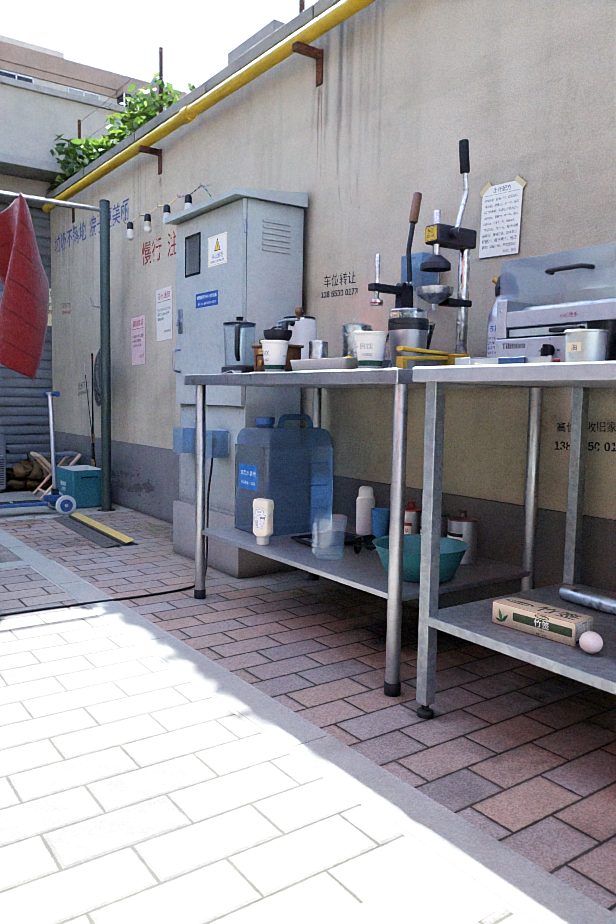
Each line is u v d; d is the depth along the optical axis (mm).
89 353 5188
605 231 1944
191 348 3230
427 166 2461
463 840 1224
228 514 3045
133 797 1341
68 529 3945
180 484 3411
